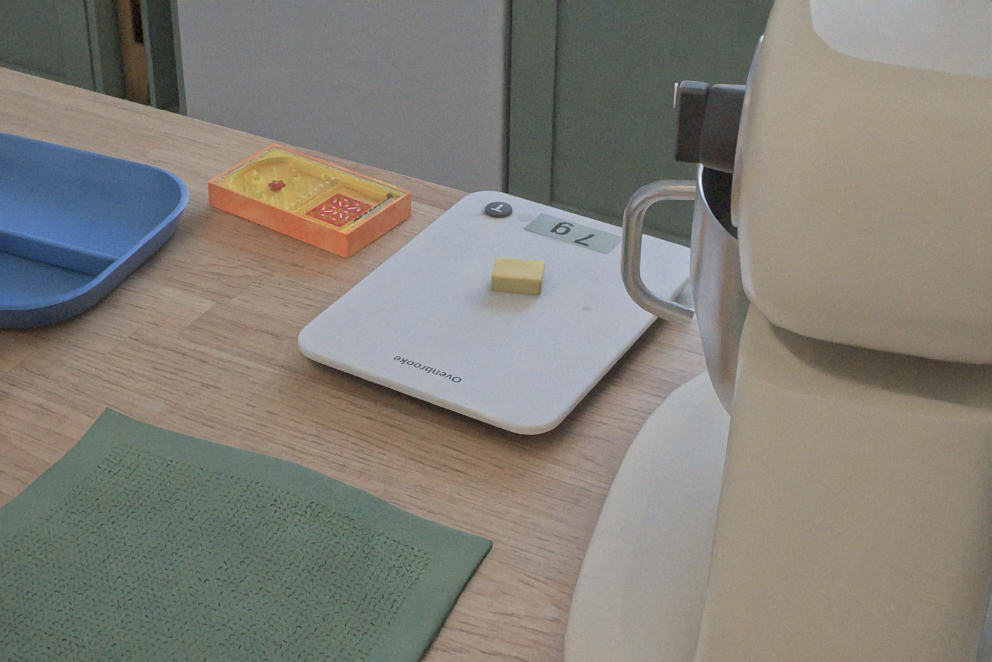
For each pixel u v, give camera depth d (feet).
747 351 1.990
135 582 2.715
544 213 3.621
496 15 7.929
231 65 8.883
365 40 8.375
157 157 3.946
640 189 2.674
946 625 2.044
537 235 3.544
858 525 1.991
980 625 2.081
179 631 2.616
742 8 7.367
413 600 2.683
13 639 2.596
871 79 1.698
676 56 7.647
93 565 2.748
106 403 3.140
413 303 3.323
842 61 1.719
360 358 3.165
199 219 3.707
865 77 1.701
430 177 8.603
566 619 2.672
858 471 1.951
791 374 1.951
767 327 2.033
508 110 8.254
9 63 9.775
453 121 8.358
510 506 2.903
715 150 1.979
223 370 3.231
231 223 3.693
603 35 7.778
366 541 2.802
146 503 2.881
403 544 2.796
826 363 1.970
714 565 2.147
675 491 2.753
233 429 3.077
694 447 2.851
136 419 3.099
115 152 3.966
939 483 1.930
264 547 2.789
